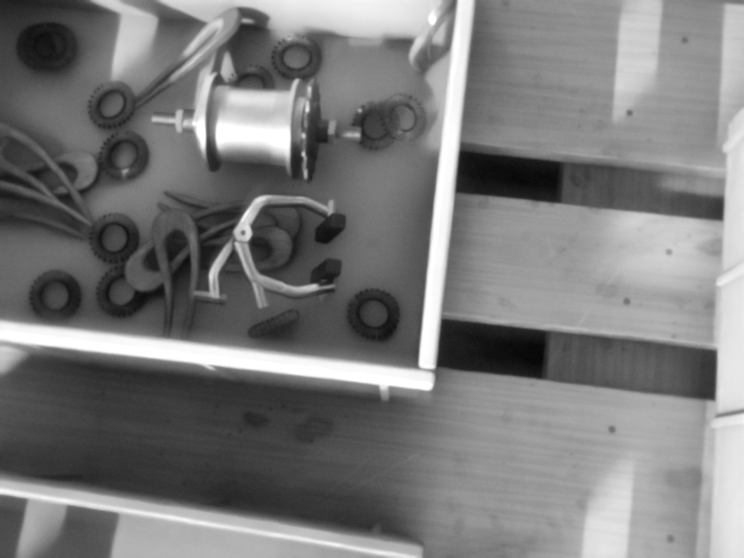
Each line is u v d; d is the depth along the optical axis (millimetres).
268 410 699
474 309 711
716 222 722
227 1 714
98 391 705
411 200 719
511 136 740
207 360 539
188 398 702
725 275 686
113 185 727
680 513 676
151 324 703
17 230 721
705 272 713
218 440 695
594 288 713
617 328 706
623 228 722
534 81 750
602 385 719
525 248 721
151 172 728
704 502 678
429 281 544
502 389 698
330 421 696
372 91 738
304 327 699
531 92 748
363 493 684
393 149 728
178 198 718
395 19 710
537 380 699
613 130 739
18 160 733
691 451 685
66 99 743
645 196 750
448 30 717
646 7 761
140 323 703
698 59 750
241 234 654
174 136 734
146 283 692
